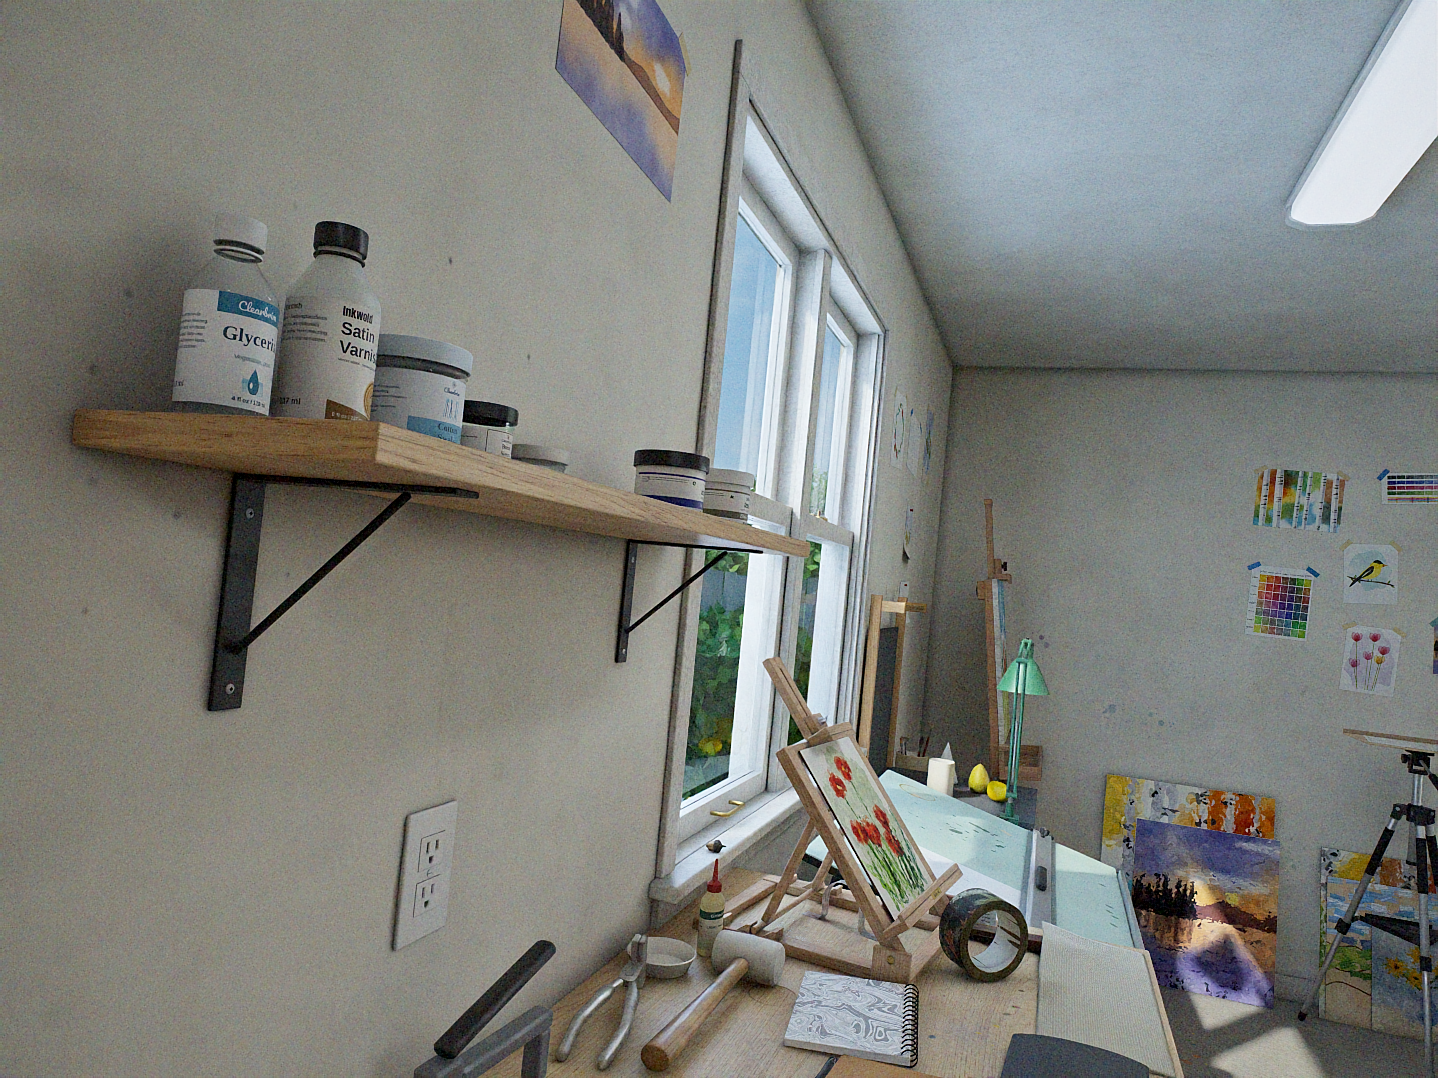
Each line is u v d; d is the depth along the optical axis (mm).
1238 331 3339
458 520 844
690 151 1267
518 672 961
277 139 624
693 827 1589
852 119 2102
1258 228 2468
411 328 764
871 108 2047
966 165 2271
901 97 1990
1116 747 3915
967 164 2265
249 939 655
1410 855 3261
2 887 495
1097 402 4022
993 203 2471
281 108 625
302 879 699
